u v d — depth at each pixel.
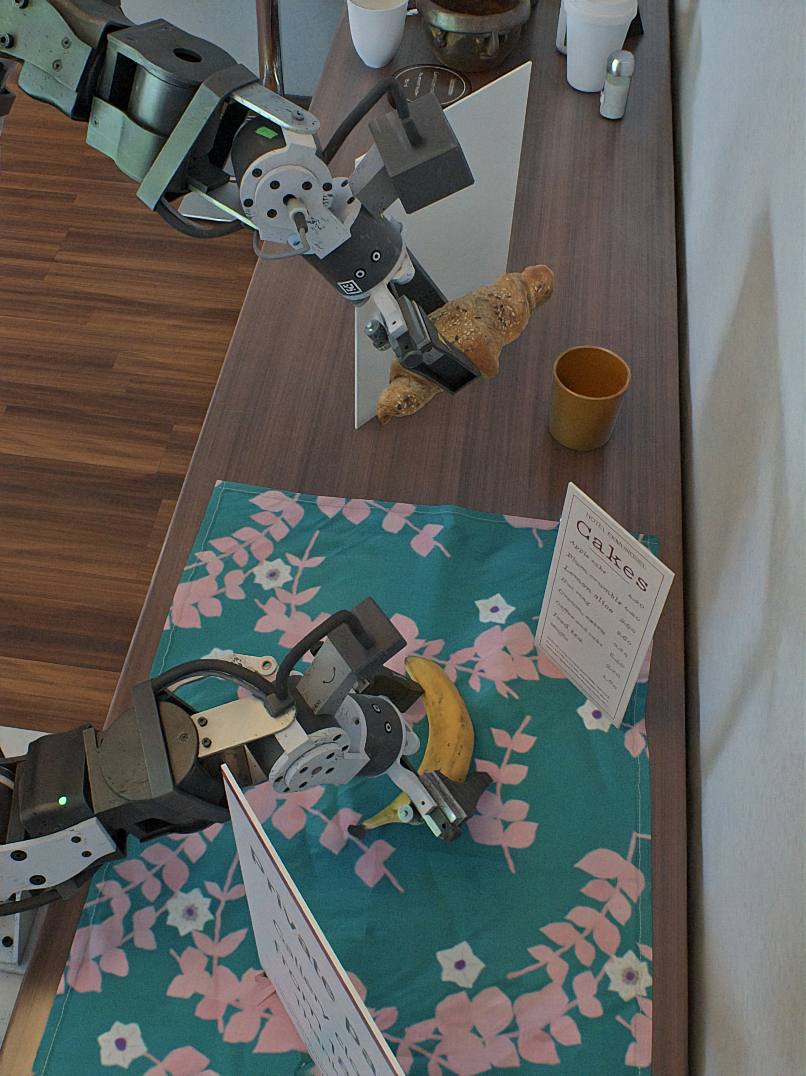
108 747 0.715
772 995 0.653
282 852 0.859
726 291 1.052
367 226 0.733
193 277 2.635
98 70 0.709
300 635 0.977
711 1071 0.761
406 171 0.695
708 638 0.949
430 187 0.707
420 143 0.702
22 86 0.711
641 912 0.838
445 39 1.481
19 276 2.623
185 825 0.755
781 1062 0.621
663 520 1.066
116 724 0.721
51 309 2.557
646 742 0.924
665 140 1.445
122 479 2.260
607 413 1.148
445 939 0.823
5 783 0.759
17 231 2.723
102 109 0.712
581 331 1.221
